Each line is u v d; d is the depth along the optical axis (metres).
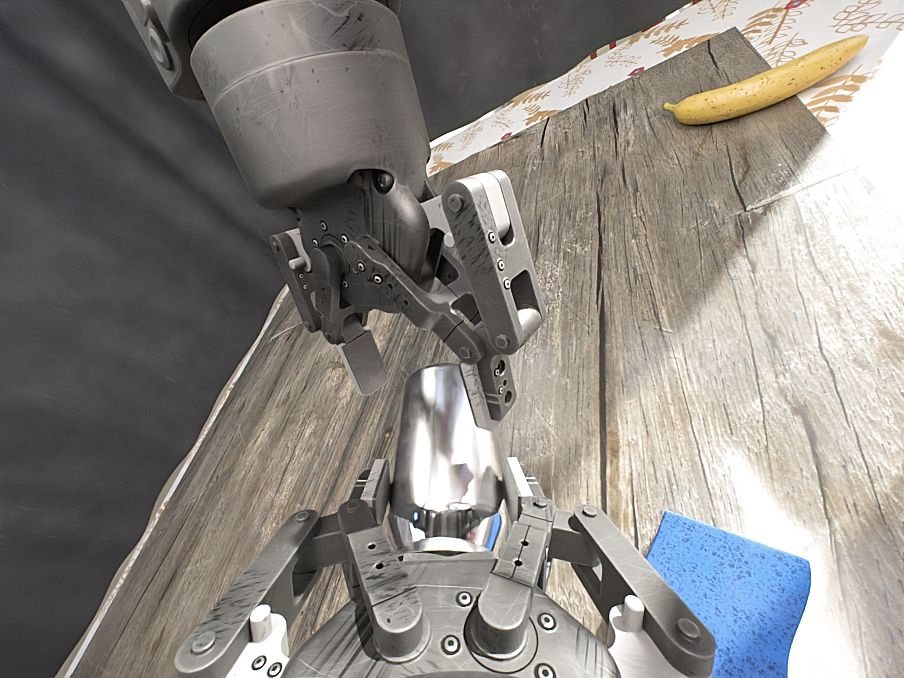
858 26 0.366
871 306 0.227
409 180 0.118
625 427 0.267
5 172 0.494
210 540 0.460
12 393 0.472
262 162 0.107
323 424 0.471
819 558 0.180
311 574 0.127
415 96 0.122
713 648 0.082
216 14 0.097
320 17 0.093
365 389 0.207
